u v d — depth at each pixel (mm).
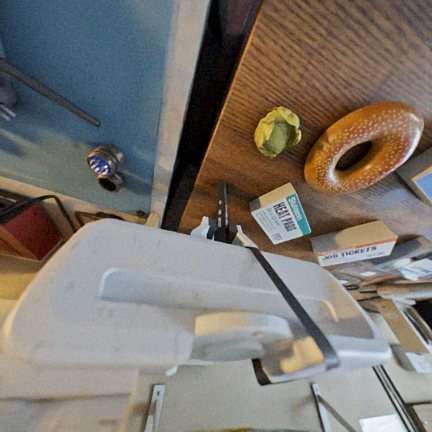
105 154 175
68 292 57
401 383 590
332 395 454
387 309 564
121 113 162
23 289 324
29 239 275
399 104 128
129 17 114
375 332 83
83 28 119
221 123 166
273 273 98
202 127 791
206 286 82
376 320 773
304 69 131
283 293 83
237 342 65
